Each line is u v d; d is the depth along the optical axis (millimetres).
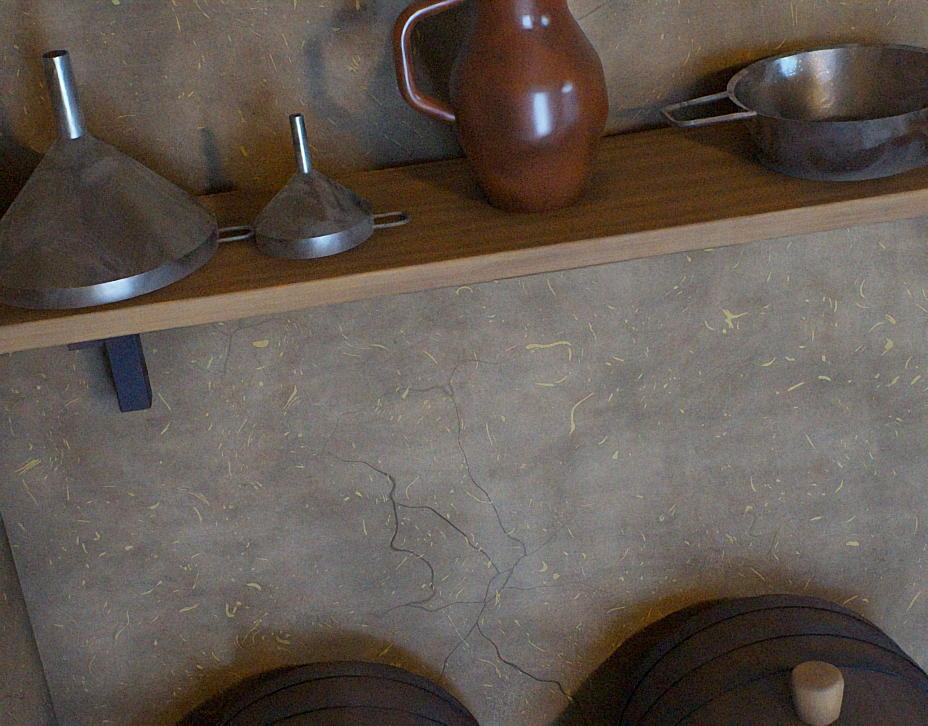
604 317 1821
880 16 1711
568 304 1811
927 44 1728
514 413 1861
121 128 1686
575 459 1892
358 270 1497
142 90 1672
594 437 1882
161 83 1671
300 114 1533
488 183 1563
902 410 1904
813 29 1709
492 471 1889
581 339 1830
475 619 1969
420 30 1672
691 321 1833
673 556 1958
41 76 1658
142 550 1888
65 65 1503
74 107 1518
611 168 1637
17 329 1482
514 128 1506
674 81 1718
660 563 1961
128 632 1931
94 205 1510
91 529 1871
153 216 1527
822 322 1848
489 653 1991
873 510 1956
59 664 1940
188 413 1824
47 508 1855
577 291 1806
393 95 1697
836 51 1674
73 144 1525
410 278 1497
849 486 1940
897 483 1944
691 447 1899
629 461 1900
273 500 1878
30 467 1833
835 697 1643
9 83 1658
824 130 1511
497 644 1987
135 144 1695
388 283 1497
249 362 1805
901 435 1918
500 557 1937
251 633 1947
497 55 1499
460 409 1852
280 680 1865
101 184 1518
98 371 1793
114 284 1492
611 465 1900
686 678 1801
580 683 2021
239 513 1881
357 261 1515
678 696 1789
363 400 1837
